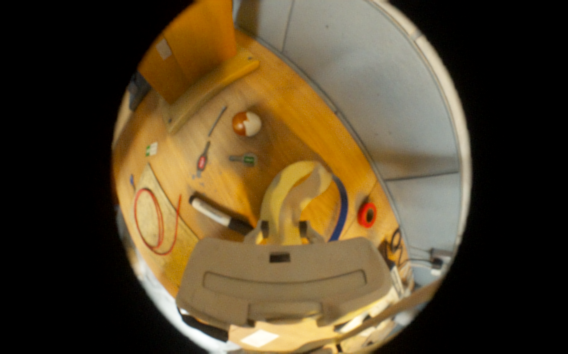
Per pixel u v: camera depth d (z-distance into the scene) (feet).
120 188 0.345
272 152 0.736
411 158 0.565
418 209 0.673
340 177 0.825
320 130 0.829
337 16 0.335
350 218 0.813
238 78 0.731
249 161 0.692
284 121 0.776
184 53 0.343
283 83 0.810
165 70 0.312
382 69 0.407
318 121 0.834
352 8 0.246
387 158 0.762
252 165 0.694
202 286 0.181
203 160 0.626
